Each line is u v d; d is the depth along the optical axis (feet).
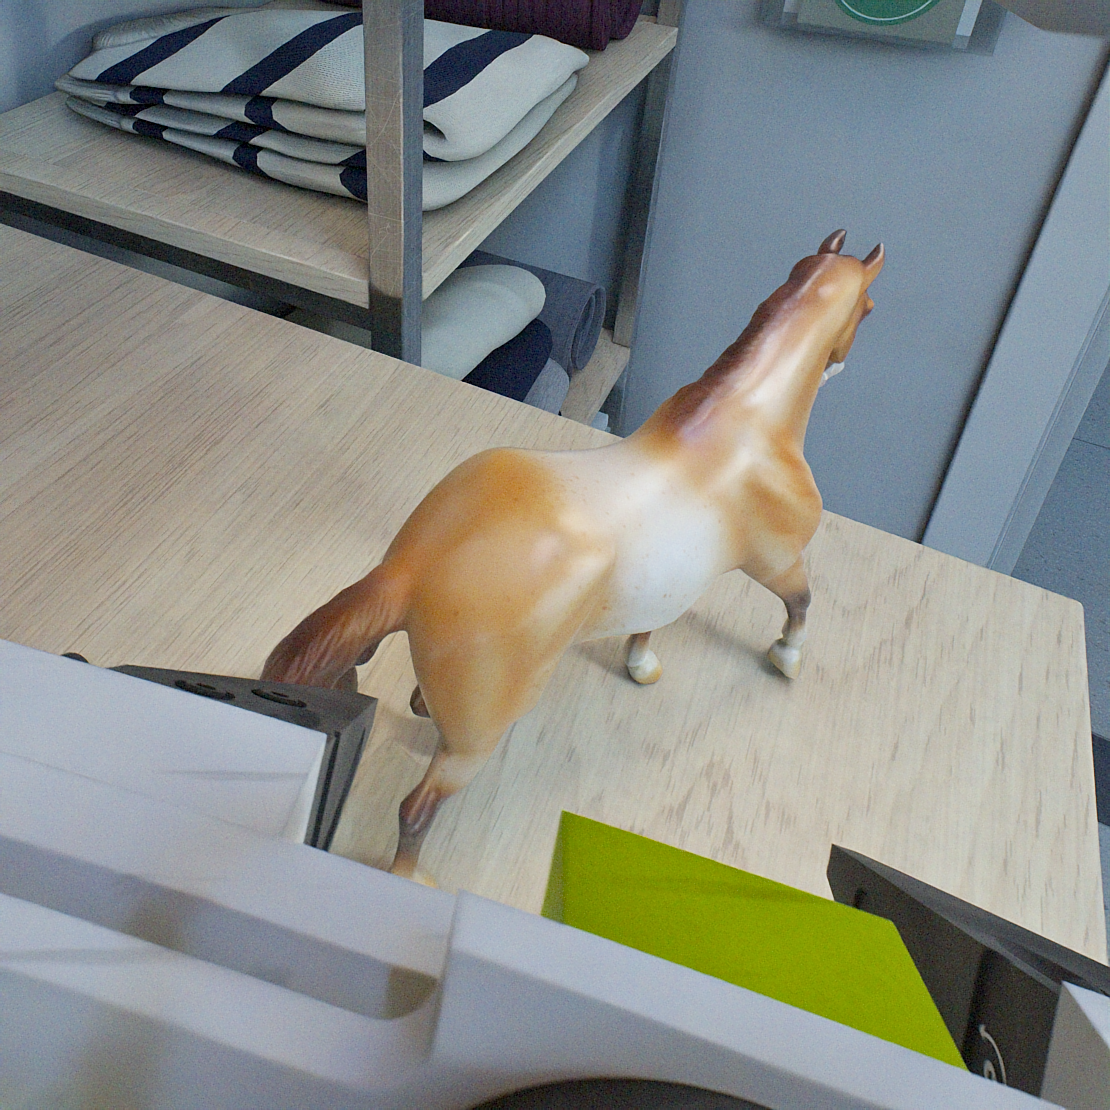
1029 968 0.365
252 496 1.353
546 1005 0.223
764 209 3.248
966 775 1.036
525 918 0.241
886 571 1.258
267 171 1.975
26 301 1.764
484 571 0.748
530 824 0.982
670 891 0.265
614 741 1.055
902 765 1.043
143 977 0.246
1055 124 2.736
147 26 2.316
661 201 3.418
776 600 1.215
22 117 2.316
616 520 0.790
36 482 1.376
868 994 0.246
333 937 0.267
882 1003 0.244
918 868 0.958
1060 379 3.000
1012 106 2.765
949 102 2.835
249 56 2.065
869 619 1.195
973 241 2.979
